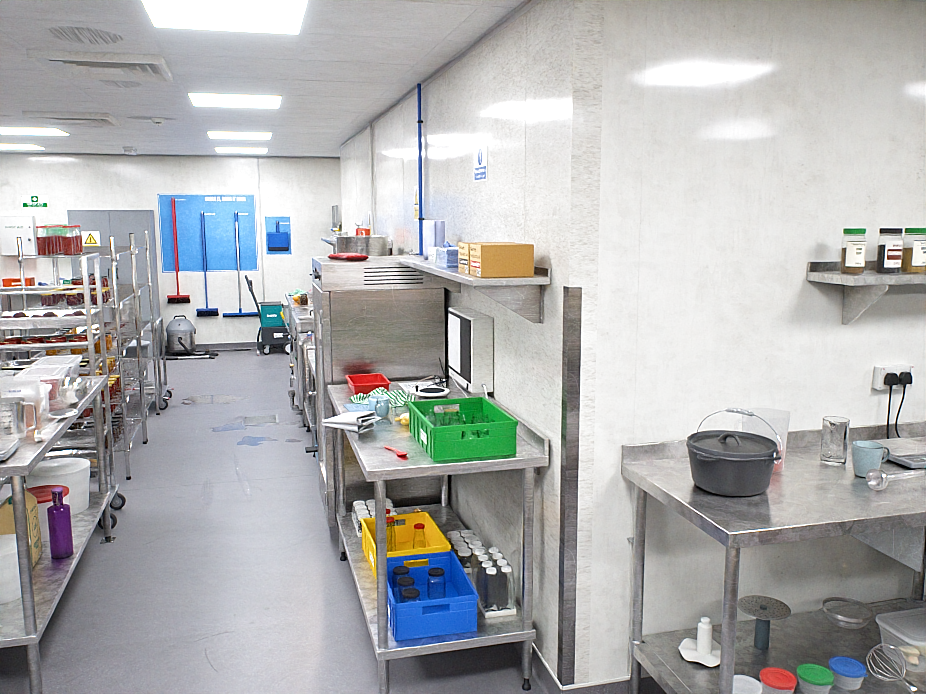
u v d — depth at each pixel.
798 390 2.891
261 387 8.237
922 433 3.038
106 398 4.728
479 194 3.577
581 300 2.627
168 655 3.228
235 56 3.830
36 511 3.488
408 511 4.120
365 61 3.965
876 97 2.790
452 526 3.920
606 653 2.855
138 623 3.482
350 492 4.172
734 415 2.840
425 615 2.877
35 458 2.847
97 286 4.625
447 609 3.080
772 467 2.411
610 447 2.736
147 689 2.998
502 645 3.293
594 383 2.685
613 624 2.844
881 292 2.700
